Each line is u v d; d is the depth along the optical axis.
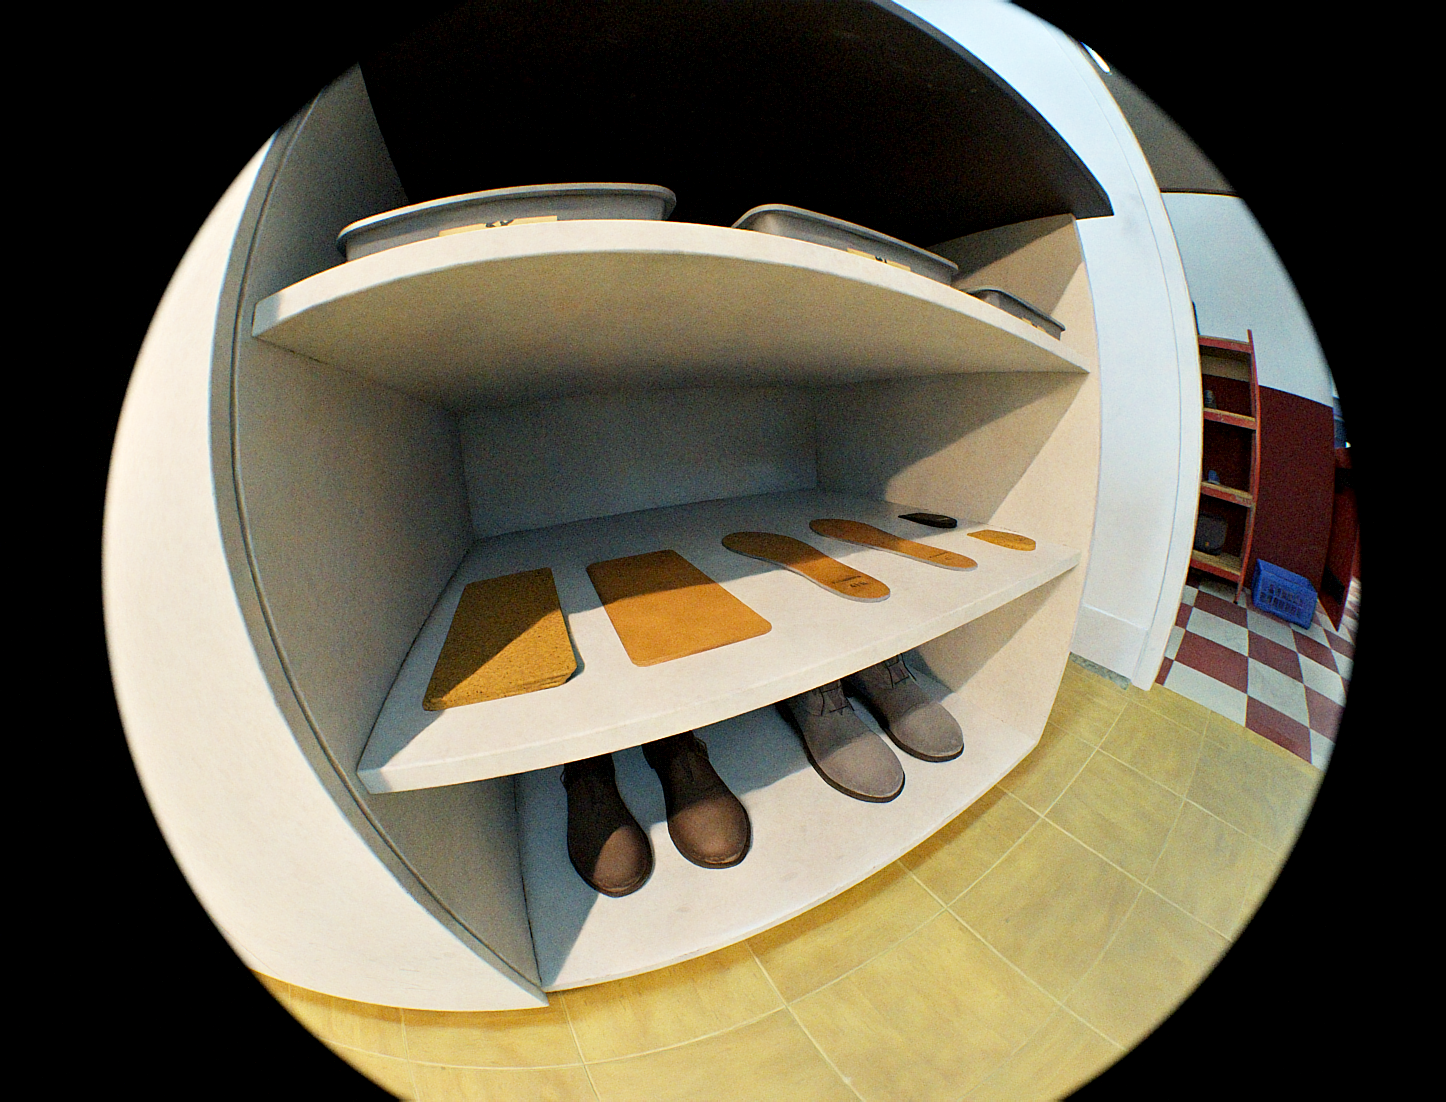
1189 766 0.406
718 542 0.529
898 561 0.420
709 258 0.164
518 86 0.133
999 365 0.419
